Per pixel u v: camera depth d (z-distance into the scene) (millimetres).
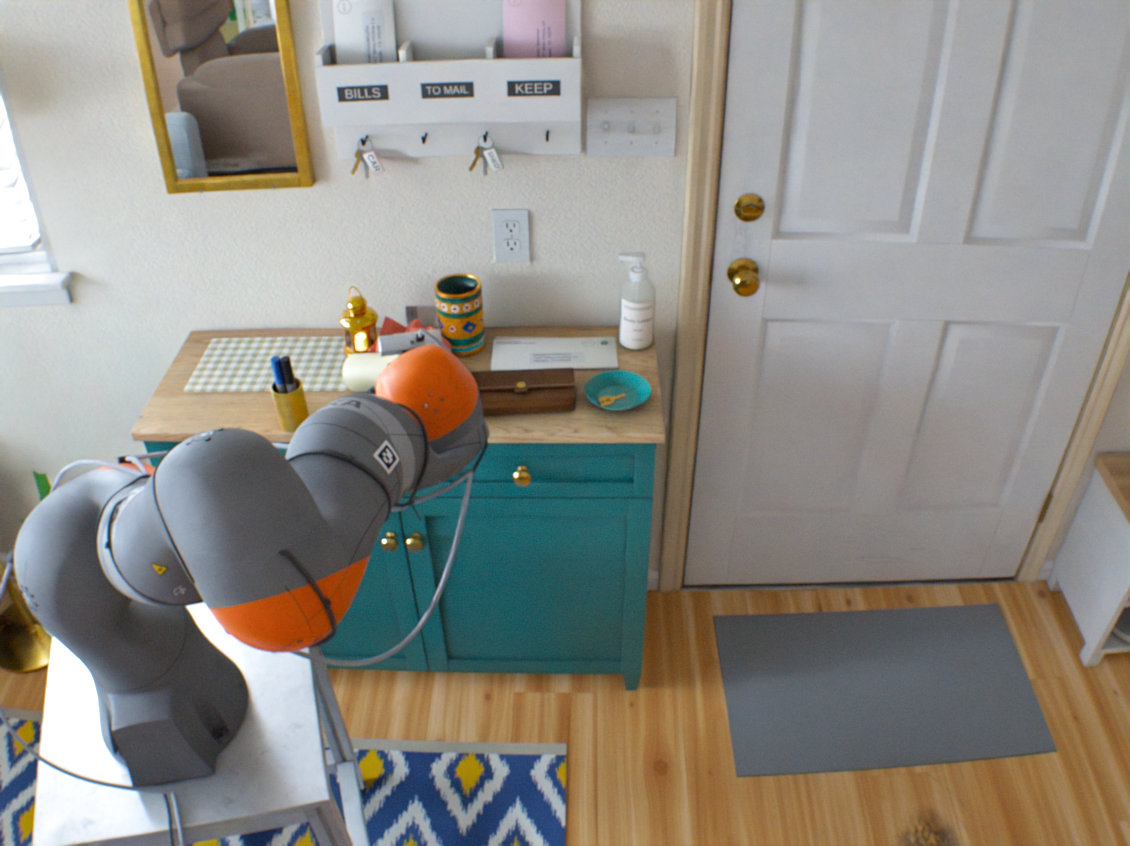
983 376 1970
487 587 1886
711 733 2028
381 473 961
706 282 1832
